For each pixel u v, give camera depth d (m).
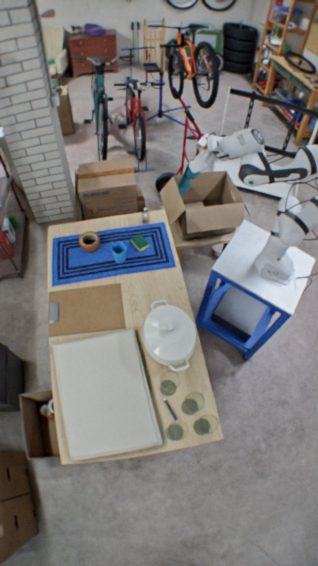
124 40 4.279
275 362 2.063
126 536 1.441
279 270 1.423
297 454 1.716
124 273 1.464
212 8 3.851
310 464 1.669
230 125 3.576
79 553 1.359
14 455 1.524
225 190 2.162
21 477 1.504
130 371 1.208
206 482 1.647
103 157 2.698
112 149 3.224
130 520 1.503
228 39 4.072
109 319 1.345
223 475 1.669
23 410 1.575
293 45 3.343
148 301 1.398
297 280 1.475
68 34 3.946
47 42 3.813
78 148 3.241
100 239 1.565
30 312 2.217
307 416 1.853
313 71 2.954
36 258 2.465
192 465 1.708
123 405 1.137
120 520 1.500
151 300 1.400
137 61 4.720
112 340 1.273
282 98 3.541
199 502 1.575
